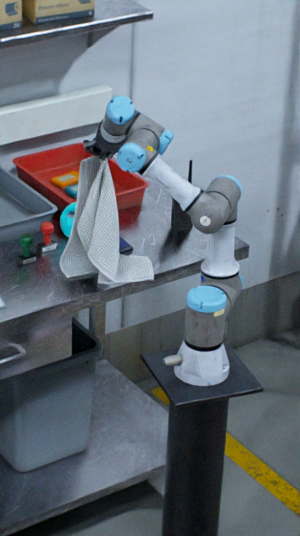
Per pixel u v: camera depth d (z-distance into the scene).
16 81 3.946
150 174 3.056
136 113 3.139
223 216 3.051
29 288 3.467
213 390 3.175
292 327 5.117
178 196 3.059
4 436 3.945
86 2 3.730
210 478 3.322
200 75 4.340
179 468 3.310
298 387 4.778
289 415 4.629
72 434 3.980
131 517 4.134
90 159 3.394
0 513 3.785
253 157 4.629
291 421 4.599
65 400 3.898
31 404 3.826
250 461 4.398
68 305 3.428
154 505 4.187
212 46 4.318
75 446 4.012
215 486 3.348
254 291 4.911
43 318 3.398
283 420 4.602
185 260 3.628
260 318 4.991
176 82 4.294
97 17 3.753
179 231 3.770
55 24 3.690
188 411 3.223
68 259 3.563
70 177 3.991
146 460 4.020
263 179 4.701
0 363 3.357
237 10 4.315
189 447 3.269
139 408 4.247
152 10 4.122
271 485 4.296
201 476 3.308
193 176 4.506
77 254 3.575
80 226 3.468
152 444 4.089
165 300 4.673
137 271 3.549
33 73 3.968
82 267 3.560
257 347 4.992
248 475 4.335
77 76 4.064
